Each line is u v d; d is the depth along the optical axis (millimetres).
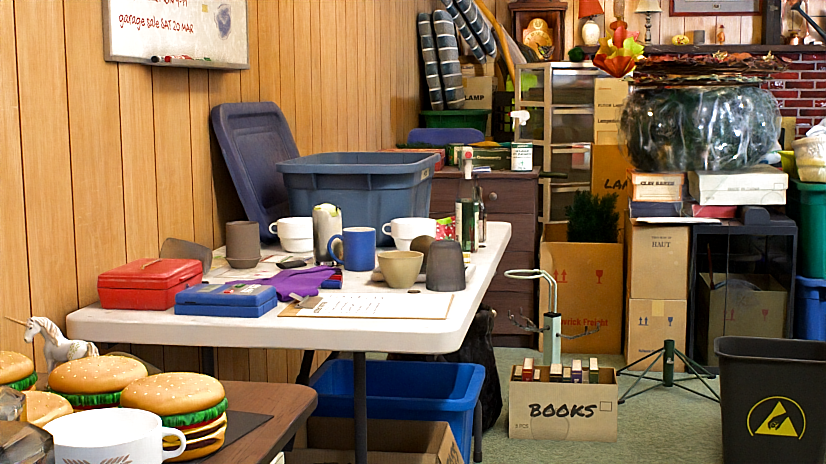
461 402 2711
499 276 4524
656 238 4101
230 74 2881
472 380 2912
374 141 4954
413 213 2852
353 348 1804
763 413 2983
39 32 1847
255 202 2731
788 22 7284
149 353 2357
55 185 1916
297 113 3581
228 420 1283
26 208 1814
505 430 3467
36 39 1837
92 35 2052
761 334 4096
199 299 1898
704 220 4009
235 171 2702
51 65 1892
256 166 2878
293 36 3513
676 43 7276
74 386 1196
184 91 2544
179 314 1910
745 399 2989
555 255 4435
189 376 1188
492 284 4534
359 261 2354
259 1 3131
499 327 4556
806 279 4051
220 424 1166
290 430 1274
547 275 3814
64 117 1945
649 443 3325
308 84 3721
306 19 3677
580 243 4411
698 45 7192
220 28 2762
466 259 2440
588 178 5630
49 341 1422
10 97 1755
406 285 2151
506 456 3219
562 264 4436
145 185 2322
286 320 1861
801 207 4110
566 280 4443
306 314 1896
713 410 3662
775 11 7070
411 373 3109
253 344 1833
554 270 4445
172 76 2466
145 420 1063
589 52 7317
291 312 1915
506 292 4529
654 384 3996
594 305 4438
